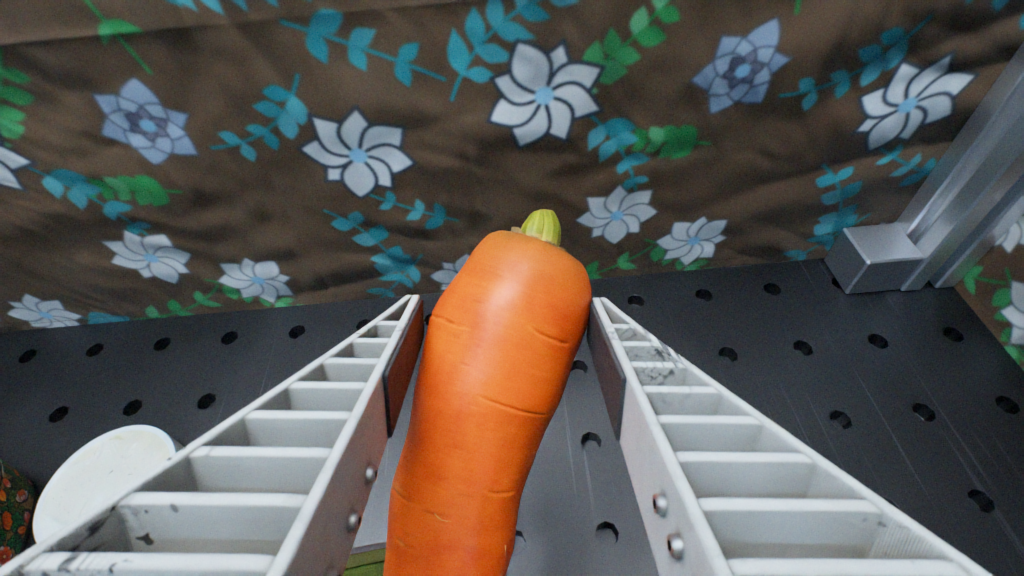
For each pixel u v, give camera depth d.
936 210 0.341
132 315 0.394
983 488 0.280
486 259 0.141
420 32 0.245
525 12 0.241
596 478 0.296
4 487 0.286
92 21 0.232
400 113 0.277
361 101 0.270
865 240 0.356
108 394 0.355
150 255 0.346
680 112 0.288
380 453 0.106
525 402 0.131
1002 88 0.281
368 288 0.387
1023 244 0.316
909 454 0.294
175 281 0.367
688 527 0.070
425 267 0.373
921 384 0.322
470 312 0.135
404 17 0.239
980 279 0.348
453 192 0.321
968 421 0.305
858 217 0.363
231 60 0.249
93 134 0.275
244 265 0.359
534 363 0.132
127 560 0.062
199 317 0.396
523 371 0.131
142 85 0.256
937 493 0.280
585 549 0.273
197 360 0.369
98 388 0.359
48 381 0.365
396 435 0.322
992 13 0.256
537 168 0.311
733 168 0.321
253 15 0.234
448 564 0.126
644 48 0.258
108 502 0.070
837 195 0.345
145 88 0.257
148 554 0.063
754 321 0.361
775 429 0.089
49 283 0.360
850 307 0.363
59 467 0.322
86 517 0.068
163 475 0.077
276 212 0.324
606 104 0.281
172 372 0.364
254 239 0.341
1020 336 0.323
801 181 0.333
